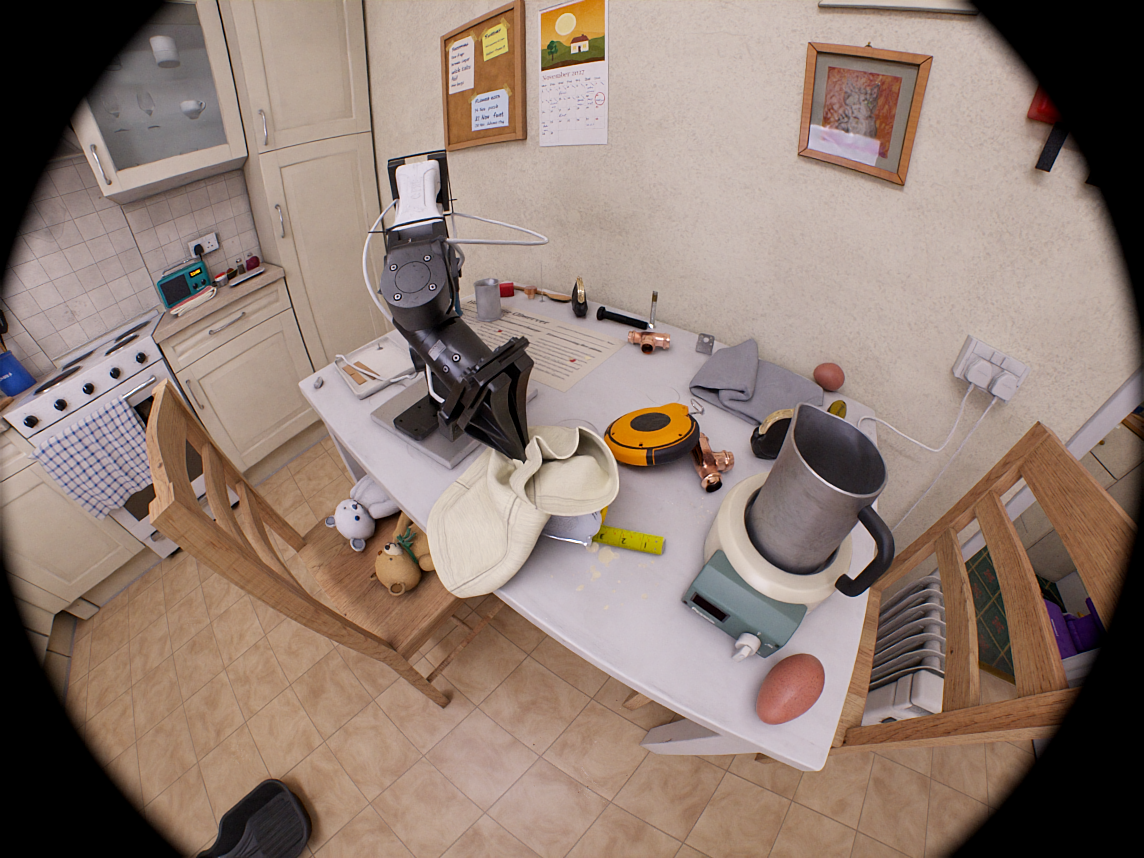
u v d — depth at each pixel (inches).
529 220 37.65
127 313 32.98
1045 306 10.70
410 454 20.44
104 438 24.15
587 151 28.81
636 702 27.51
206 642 29.30
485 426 14.67
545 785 24.22
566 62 23.41
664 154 24.99
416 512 17.27
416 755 25.55
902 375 21.25
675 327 33.15
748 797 20.98
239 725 22.63
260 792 16.85
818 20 11.27
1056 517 7.93
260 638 32.38
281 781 18.16
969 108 8.96
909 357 20.20
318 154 38.48
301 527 48.12
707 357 28.93
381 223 54.70
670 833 19.31
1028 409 13.71
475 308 36.77
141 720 18.42
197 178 33.27
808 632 11.62
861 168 15.60
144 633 26.76
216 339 37.99
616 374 26.73
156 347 29.37
